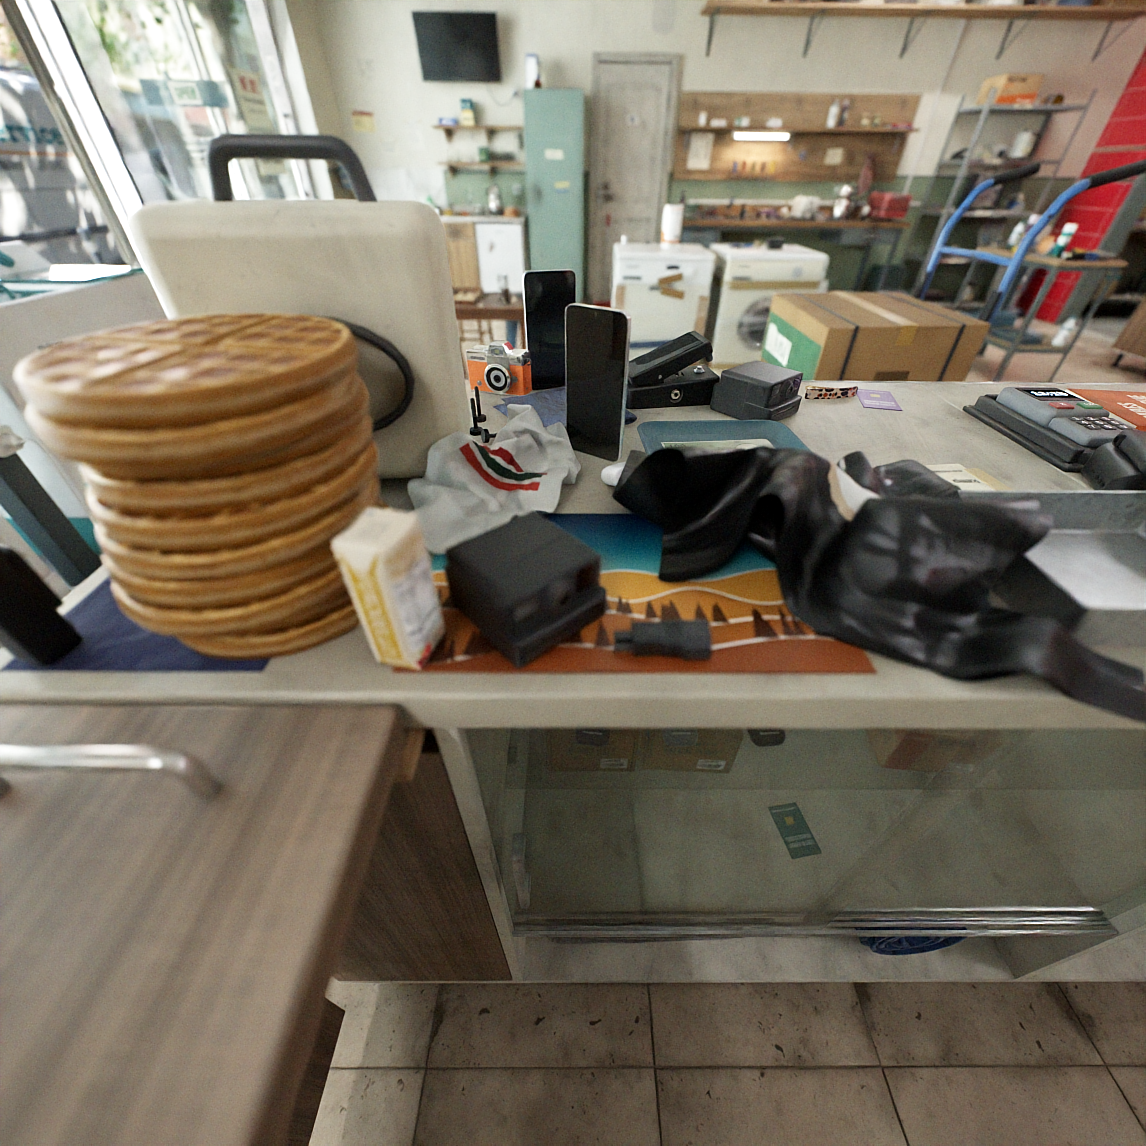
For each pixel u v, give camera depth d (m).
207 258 0.379
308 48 4.164
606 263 5.419
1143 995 0.940
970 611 0.358
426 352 0.439
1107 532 0.475
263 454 0.288
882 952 0.878
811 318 1.632
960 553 0.342
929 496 0.457
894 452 0.617
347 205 0.383
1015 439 0.641
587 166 4.969
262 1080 0.189
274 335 0.324
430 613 0.328
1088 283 4.998
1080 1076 0.855
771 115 4.715
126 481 0.281
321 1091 0.743
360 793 0.277
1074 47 4.451
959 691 0.331
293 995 0.209
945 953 0.901
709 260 3.010
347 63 4.499
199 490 0.280
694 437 0.638
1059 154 4.923
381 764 0.297
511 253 4.986
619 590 0.404
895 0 4.078
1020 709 0.337
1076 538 0.467
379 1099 0.826
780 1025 0.903
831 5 4.053
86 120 2.471
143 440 0.245
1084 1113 0.821
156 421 0.246
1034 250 3.457
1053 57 4.491
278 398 0.269
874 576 0.349
